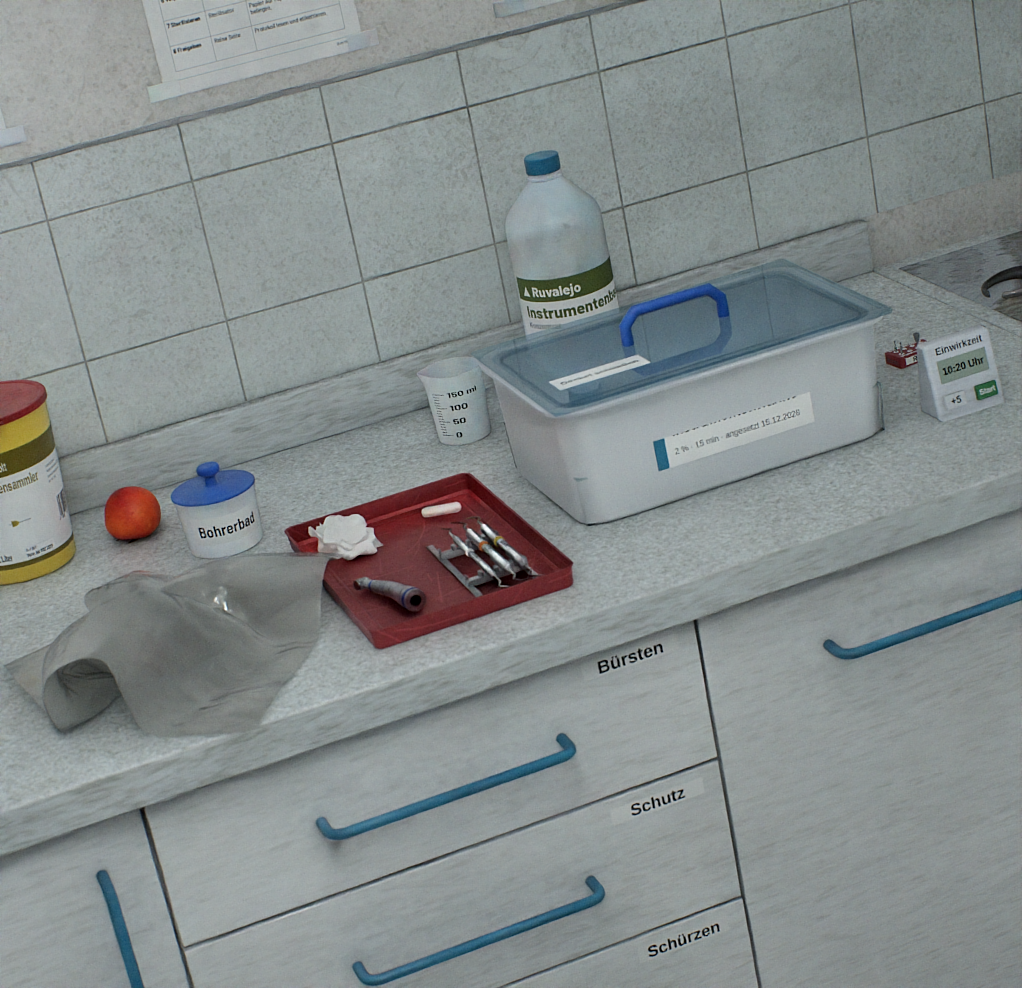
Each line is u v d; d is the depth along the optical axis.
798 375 2.223
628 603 2.050
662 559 2.112
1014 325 2.490
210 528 2.287
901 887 2.270
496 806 2.086
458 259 2.565
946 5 2.682
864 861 2.245
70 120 2.379
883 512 2.118
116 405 2.479
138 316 2.460
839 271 2.719
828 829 2.220
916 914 2.286
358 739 2.019
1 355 2.422
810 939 2.250
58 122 2.376
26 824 1.914
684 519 2.185
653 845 2.156
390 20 2.464
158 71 2.396
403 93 2.489
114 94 2.387
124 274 2.442
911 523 2.128
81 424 2.472
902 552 2.158
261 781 1.999
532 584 2.078
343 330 2.543
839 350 2.230
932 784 2.247
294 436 2.545
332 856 2.044
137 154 2.410
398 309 2.558
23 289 2.410
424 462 2.439
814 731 2.181
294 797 2.014
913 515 2.126
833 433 2.259
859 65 2.665
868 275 2.726
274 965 2.055
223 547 2.297
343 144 2.483
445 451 2.457
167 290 2.462
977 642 2.217
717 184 2.647
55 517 2.338
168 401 2.498
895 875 2.263
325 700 1.978
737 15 2.596
